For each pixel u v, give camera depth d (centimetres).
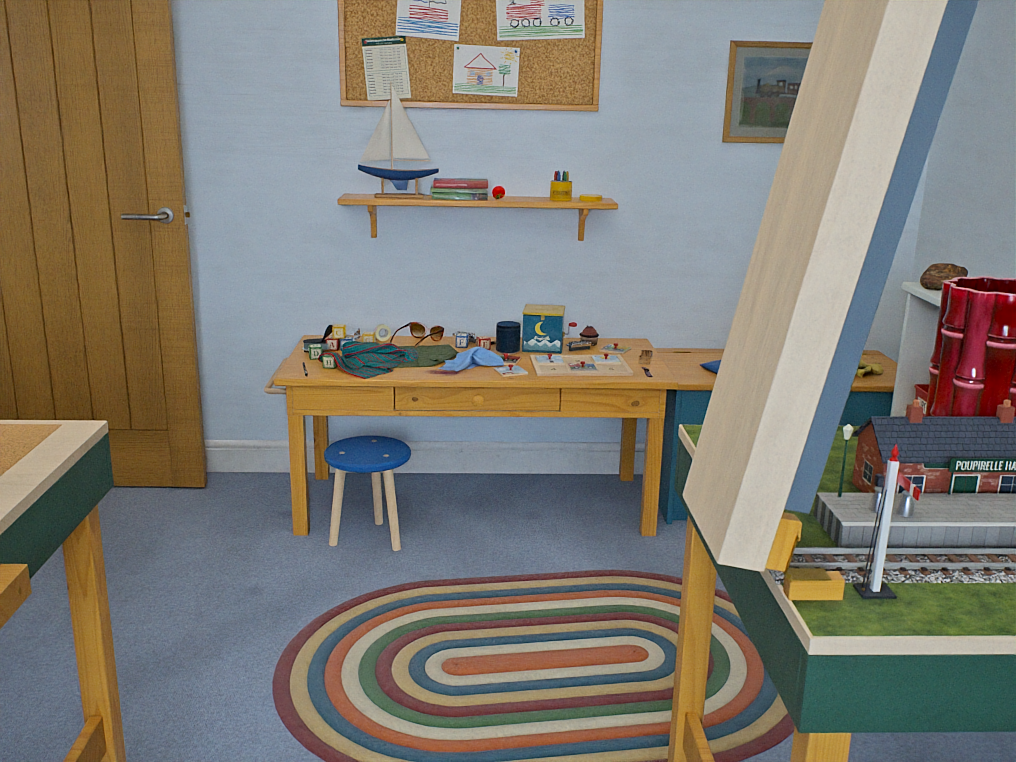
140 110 299.6
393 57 312.0
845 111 88.0
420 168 323.7
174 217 308.8
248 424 347.6
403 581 277.0
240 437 348.9
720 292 340.0
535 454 353.5
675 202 330.2
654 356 317.7
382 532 306.9
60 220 309.0
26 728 211.1
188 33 308.7
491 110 319.1
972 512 115.3
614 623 256.5
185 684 227.7
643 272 336.9
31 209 307.9
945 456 121.6
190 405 327.1
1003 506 117.2
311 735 209.9
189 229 326.7
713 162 326.8
